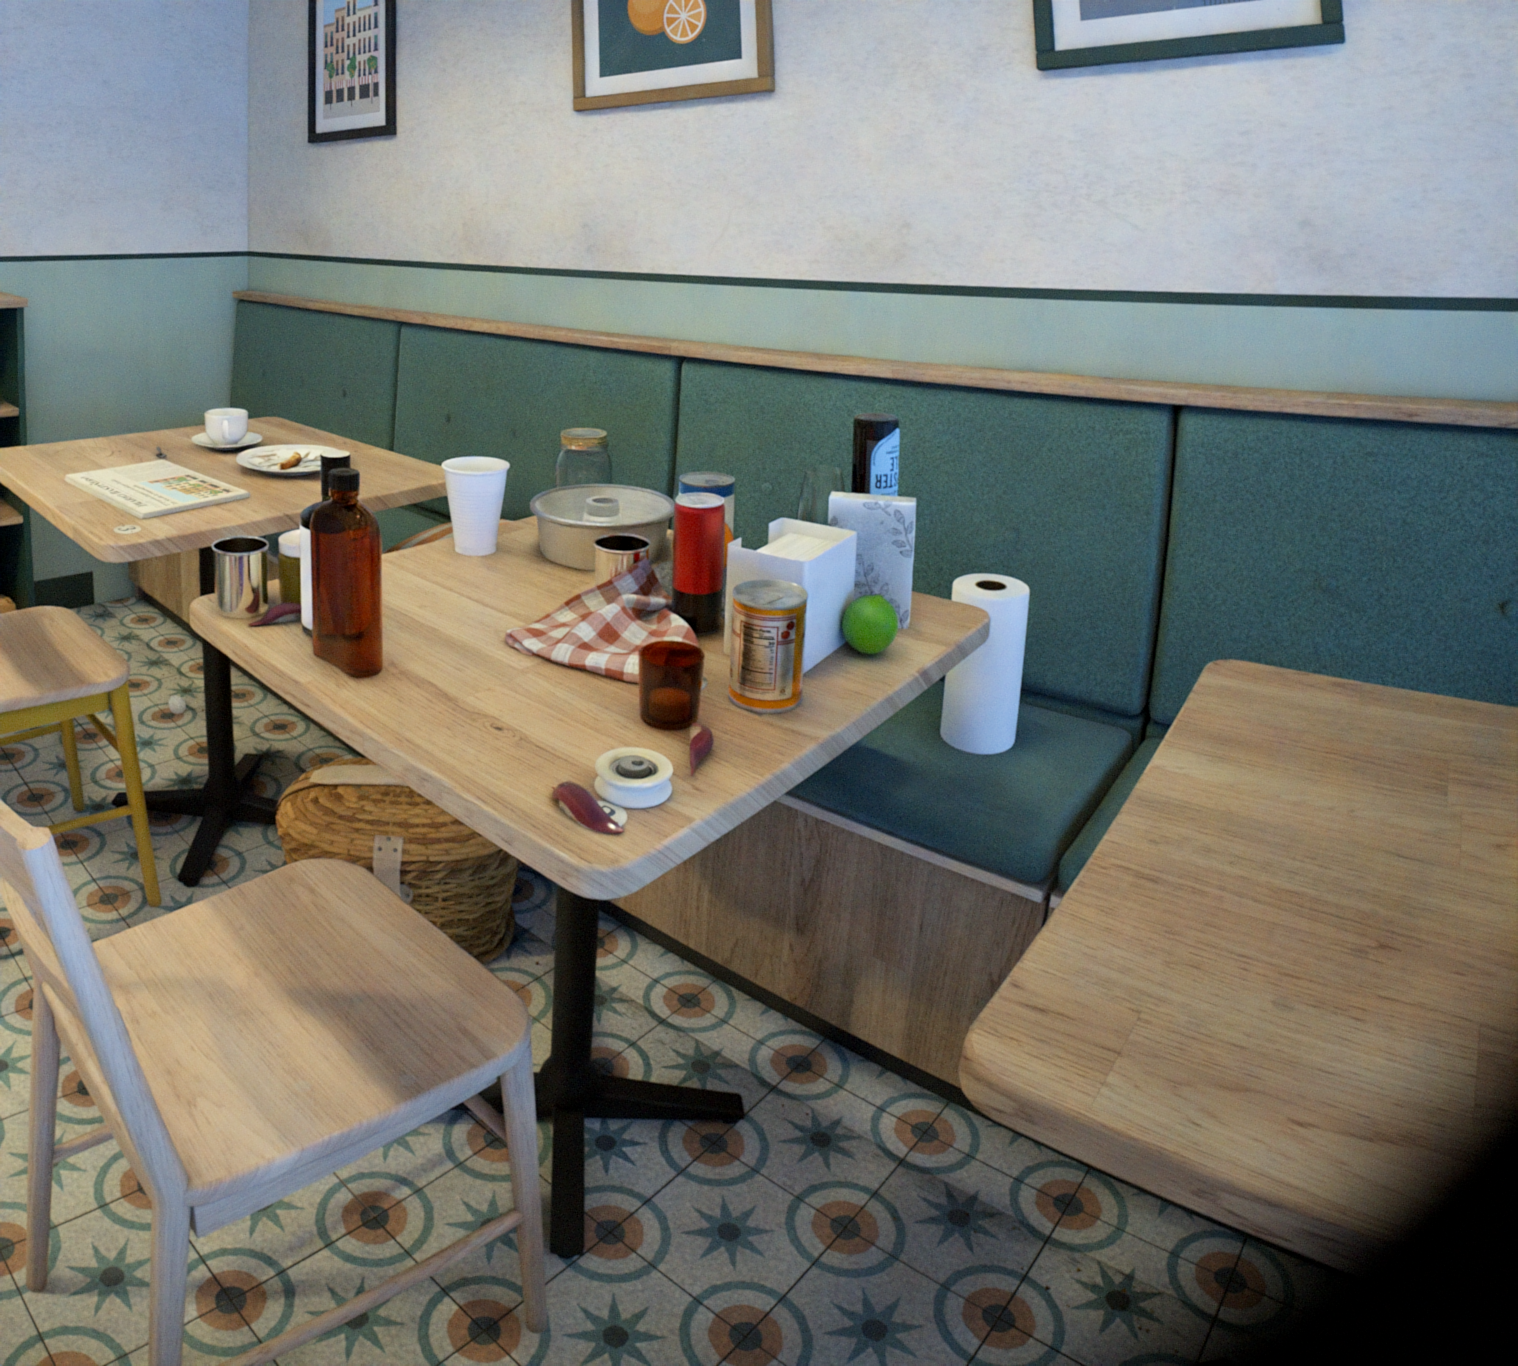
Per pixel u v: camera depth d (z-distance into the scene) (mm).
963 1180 911
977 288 1530
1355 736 673
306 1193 972
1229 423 1171
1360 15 1096
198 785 1972
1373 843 534
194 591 2666
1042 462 1369
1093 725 1228
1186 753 707
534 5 2345
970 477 1453
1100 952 499
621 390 2026
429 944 924
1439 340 1011
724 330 1917
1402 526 981
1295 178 1163
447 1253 736
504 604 1189
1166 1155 343
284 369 3033
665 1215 925
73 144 3018
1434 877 481
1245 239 1214
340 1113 694
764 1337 746
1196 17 1264
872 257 1679
